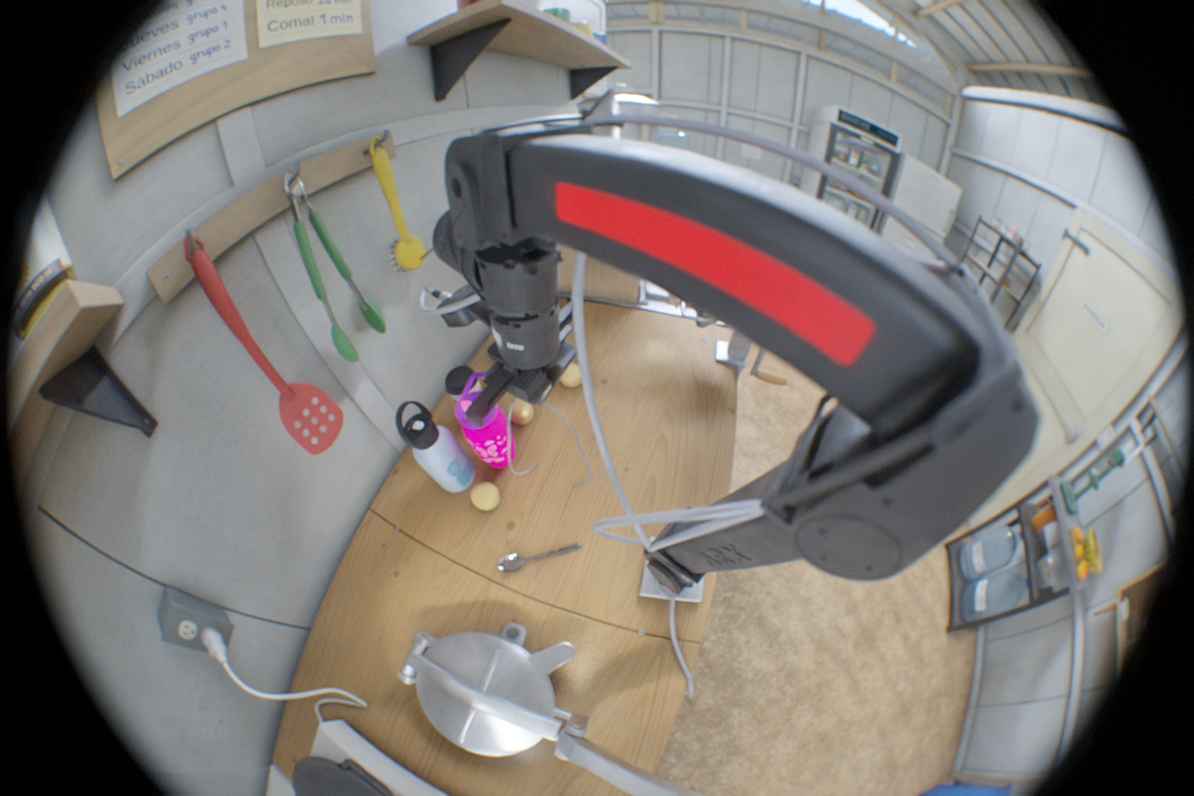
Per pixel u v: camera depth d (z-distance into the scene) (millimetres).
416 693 261
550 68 563
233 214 128
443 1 175
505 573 411
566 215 113
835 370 74
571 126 120
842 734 469
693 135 2142
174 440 113
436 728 204
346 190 285
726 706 728
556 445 561
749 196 65
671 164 75
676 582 304
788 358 85
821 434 138
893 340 56
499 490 503
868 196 76
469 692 243
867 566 81
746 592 1056
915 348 51
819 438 140
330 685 224
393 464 542
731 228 73
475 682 262
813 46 1295
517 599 385
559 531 457
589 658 328
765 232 67
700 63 1525
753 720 658
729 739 616
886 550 70
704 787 460
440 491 498
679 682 296
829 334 71
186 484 126
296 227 203
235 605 157
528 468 531
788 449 1504
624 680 304
